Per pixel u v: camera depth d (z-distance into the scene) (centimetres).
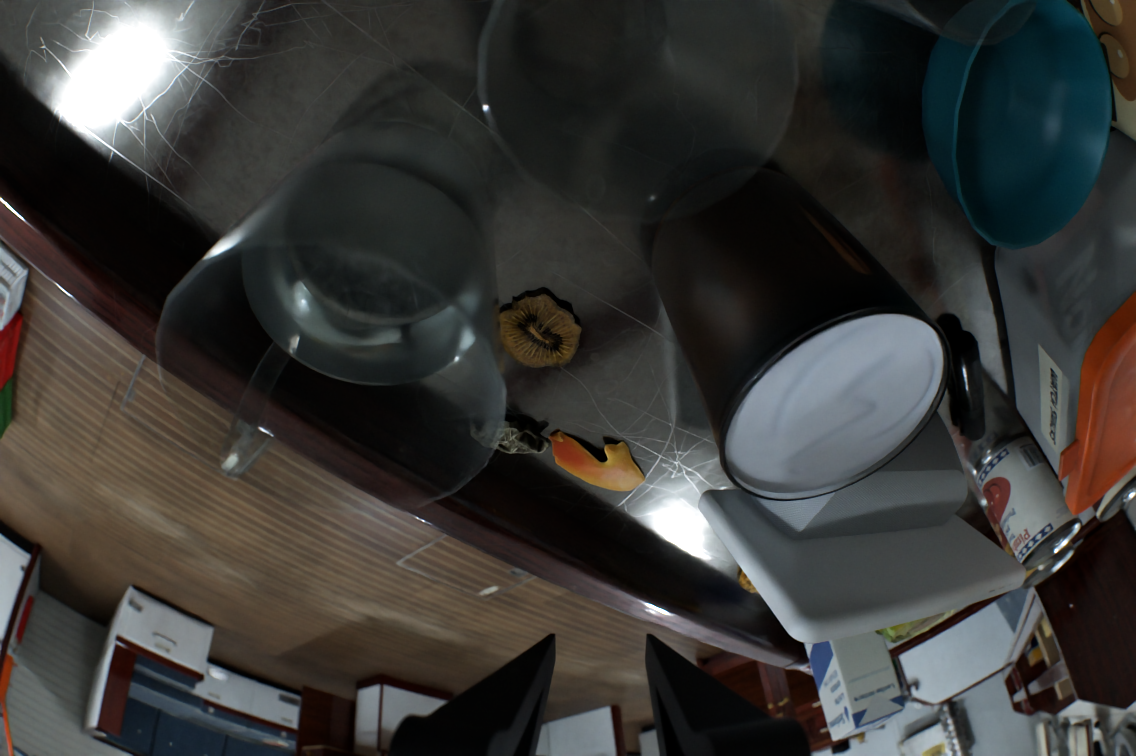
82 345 126.0
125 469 165.0
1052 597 51.2
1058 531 30.5
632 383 29.7
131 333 19.8
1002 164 19.8
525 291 25.3
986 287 26.8
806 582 22.8
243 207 20.9
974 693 219.0
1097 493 26.2
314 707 288.9
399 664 298.1
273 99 18.0
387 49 17.4
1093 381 16.9
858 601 21.3
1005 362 31.6
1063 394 22.4
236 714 292.3
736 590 49.6
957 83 14.1
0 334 104.5
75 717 220.8
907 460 25.9
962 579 22.7
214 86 17.1
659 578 42.4
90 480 168.9
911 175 22.0
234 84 17.2
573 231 23.4
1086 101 14.4
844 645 46.9
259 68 17.0
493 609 245.7
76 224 17.1
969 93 18.5
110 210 19.1
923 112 17.4
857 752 250.0
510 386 29.2
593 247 24.0
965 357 28.1
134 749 242.4
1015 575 22.8
